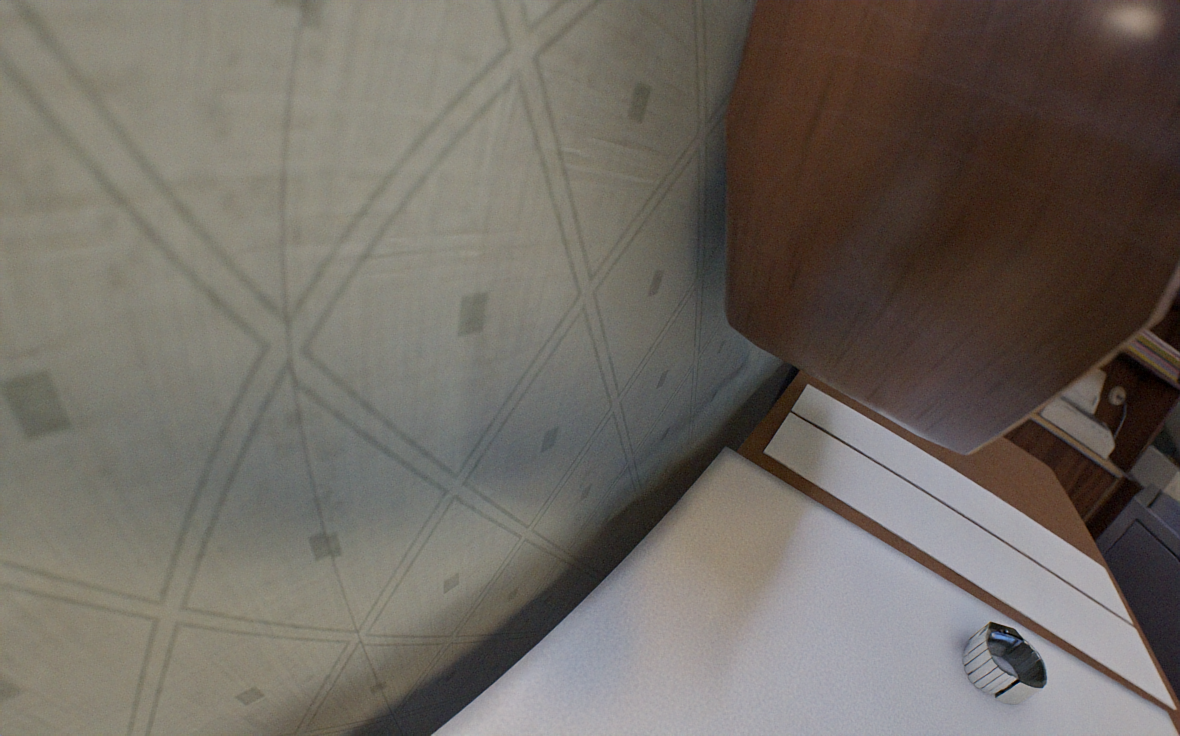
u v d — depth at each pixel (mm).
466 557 152
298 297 62
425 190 72
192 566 60
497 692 141
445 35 58
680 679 163
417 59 57
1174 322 808
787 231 83
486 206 85
